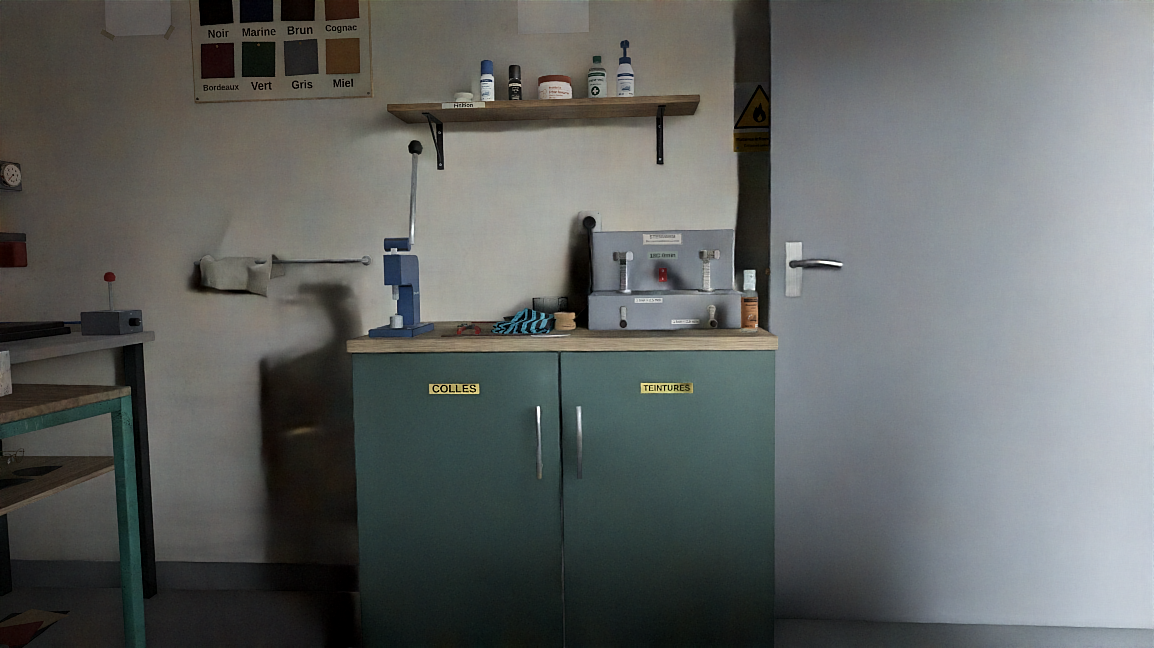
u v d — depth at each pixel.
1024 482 2.061
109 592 2.415
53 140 2.358
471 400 1.779
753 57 2.189
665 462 1.756
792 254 2.067
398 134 2.279
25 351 1.850
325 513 2.384
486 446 1.784
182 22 2.302
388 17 2.256
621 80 2.082
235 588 2.417
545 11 2.221
